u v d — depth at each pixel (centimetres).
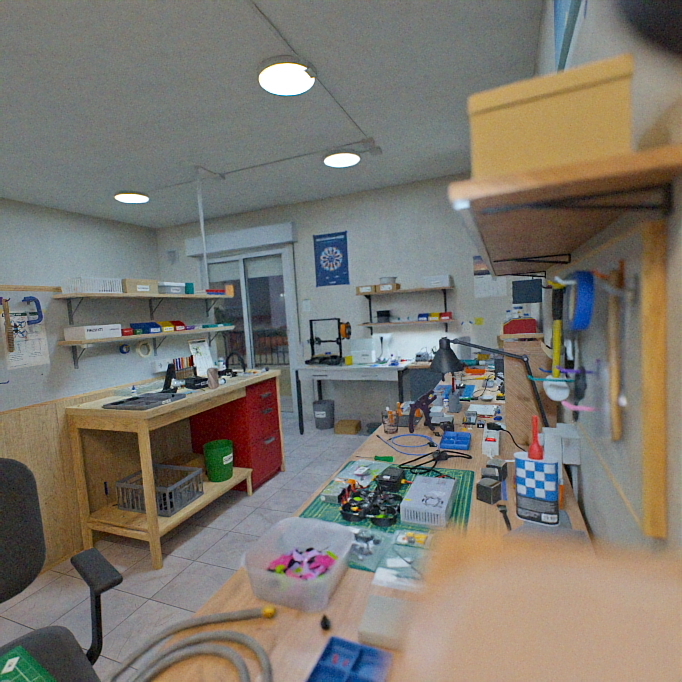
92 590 102.7
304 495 290.8
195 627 75.3
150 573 211.9
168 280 559.8
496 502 114.6
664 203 49.7
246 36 186.4
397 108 263.3
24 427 210.4
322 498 121.1
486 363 364.8
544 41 174.1
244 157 328.1
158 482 280.9
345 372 409.6
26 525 115.7
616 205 51.1
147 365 283.7
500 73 230.3
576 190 49.5
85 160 313.8
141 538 217.5
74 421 228.8
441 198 411.6
